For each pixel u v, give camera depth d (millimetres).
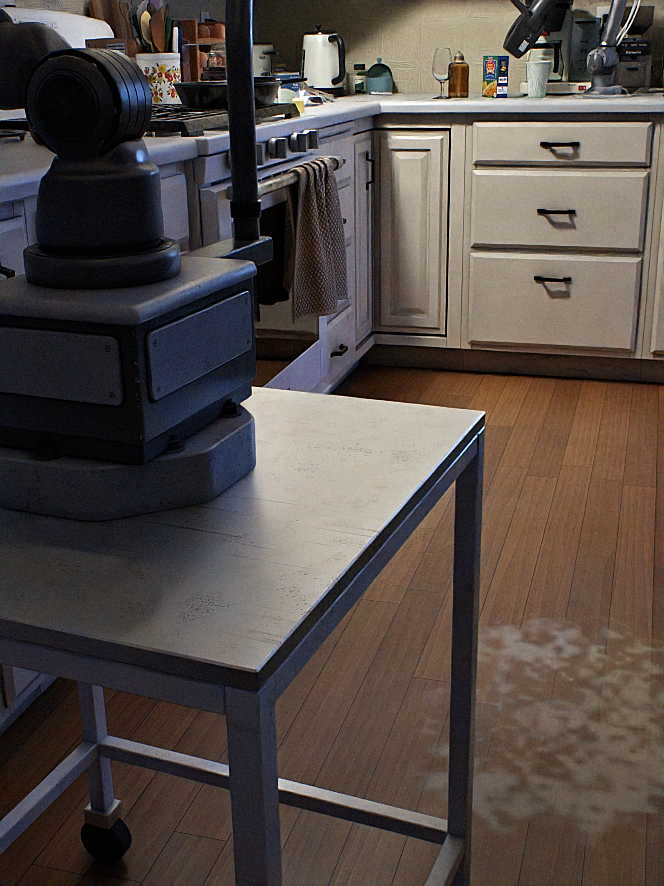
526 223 3529
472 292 3654
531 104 3389
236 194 1073
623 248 3472
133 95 862
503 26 3933
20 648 731
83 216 859
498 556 2440
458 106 3451
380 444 1031
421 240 3664
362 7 4047
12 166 1655
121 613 728
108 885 1495
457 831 1278
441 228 3635
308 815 1625
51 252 892
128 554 814
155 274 885
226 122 2365
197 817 1625
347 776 1711
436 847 1555
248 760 684
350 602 805
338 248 2745
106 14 2987
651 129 3337
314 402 1157
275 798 709
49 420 871
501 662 2020
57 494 874
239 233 1085
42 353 848
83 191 852
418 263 3691
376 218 3686
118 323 811
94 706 1443
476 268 3623
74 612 731
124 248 880
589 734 1804
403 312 3769
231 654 676
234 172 1067
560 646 2070
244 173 1064
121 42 1964
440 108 3469
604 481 2849
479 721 1844
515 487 2820
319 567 788
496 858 1532
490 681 1960
